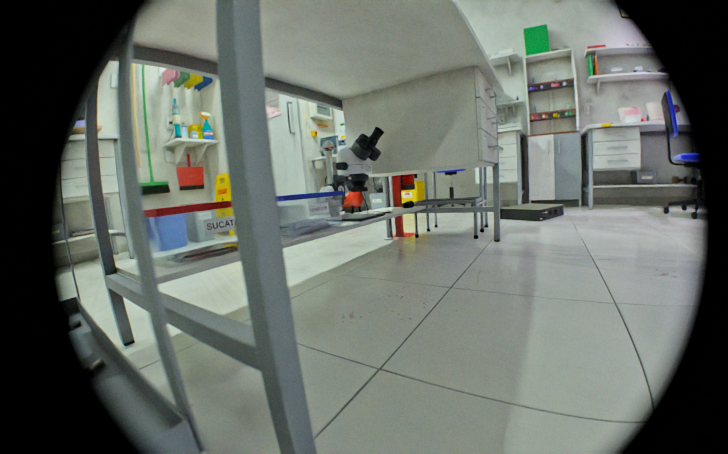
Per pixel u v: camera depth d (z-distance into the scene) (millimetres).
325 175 4303
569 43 2718
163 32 603
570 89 2805
